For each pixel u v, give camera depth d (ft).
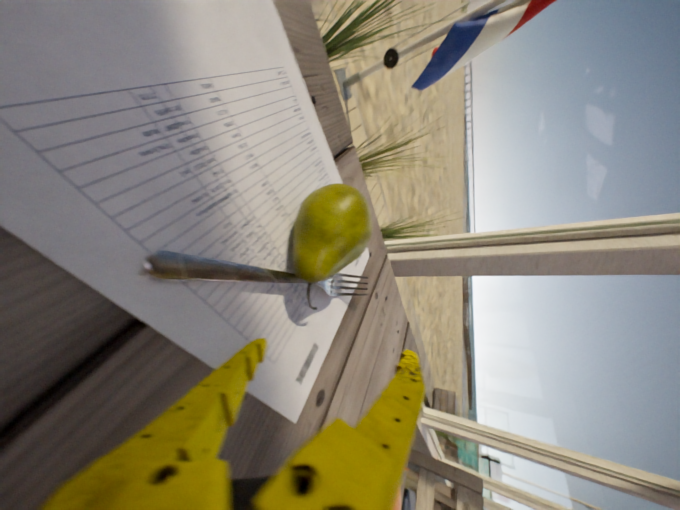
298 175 0.600
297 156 0.599
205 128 0.391
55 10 0.251
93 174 0.272
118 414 0.286
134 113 0.308
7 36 0.224
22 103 0.230
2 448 0.216
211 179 0.397
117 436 0.284
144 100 0.318
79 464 0.257
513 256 1.357
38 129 0.239
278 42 0.551
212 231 0.396
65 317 0.251
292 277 0.523
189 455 0.195
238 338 0.433
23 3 0.233
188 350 0.357
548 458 3.354
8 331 0.220
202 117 0.387
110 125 0.287
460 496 2.150
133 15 0.310
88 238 0.267
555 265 1.297
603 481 3.021
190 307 0.361
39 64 0.240
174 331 0.341
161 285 0.329
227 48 0.432
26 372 0.228
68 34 0.259
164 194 0.335
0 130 0.219
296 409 0.566
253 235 0.470
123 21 0.301
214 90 0.407
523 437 3.620
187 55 0.369
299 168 0.605
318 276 0.480
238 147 0.446
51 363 0.242
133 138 0.306
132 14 0.309
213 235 0.397
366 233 0.526
